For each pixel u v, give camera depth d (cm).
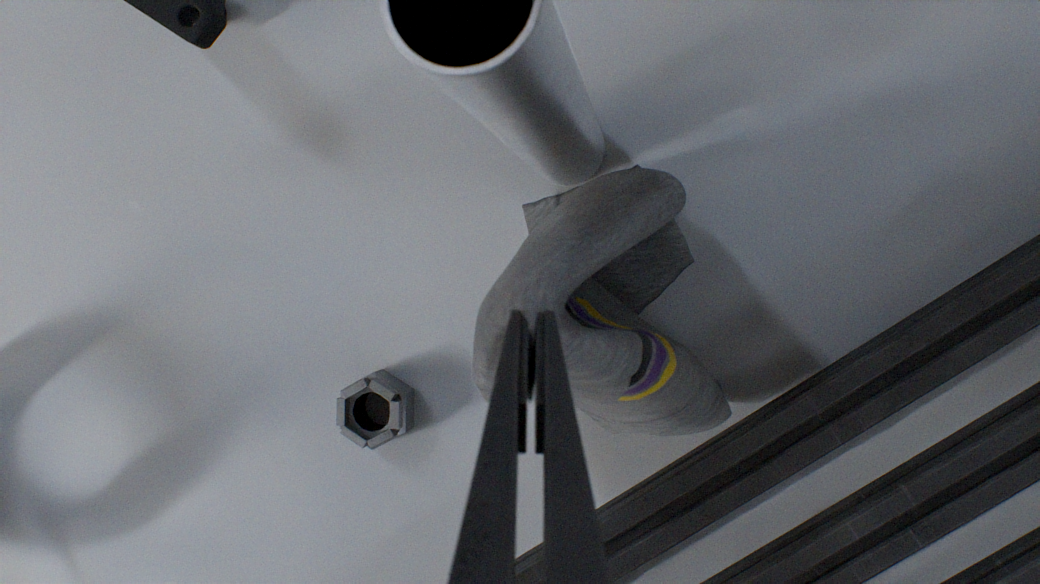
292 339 47.7
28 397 50.3
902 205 42.6
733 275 44.0
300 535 47.9
